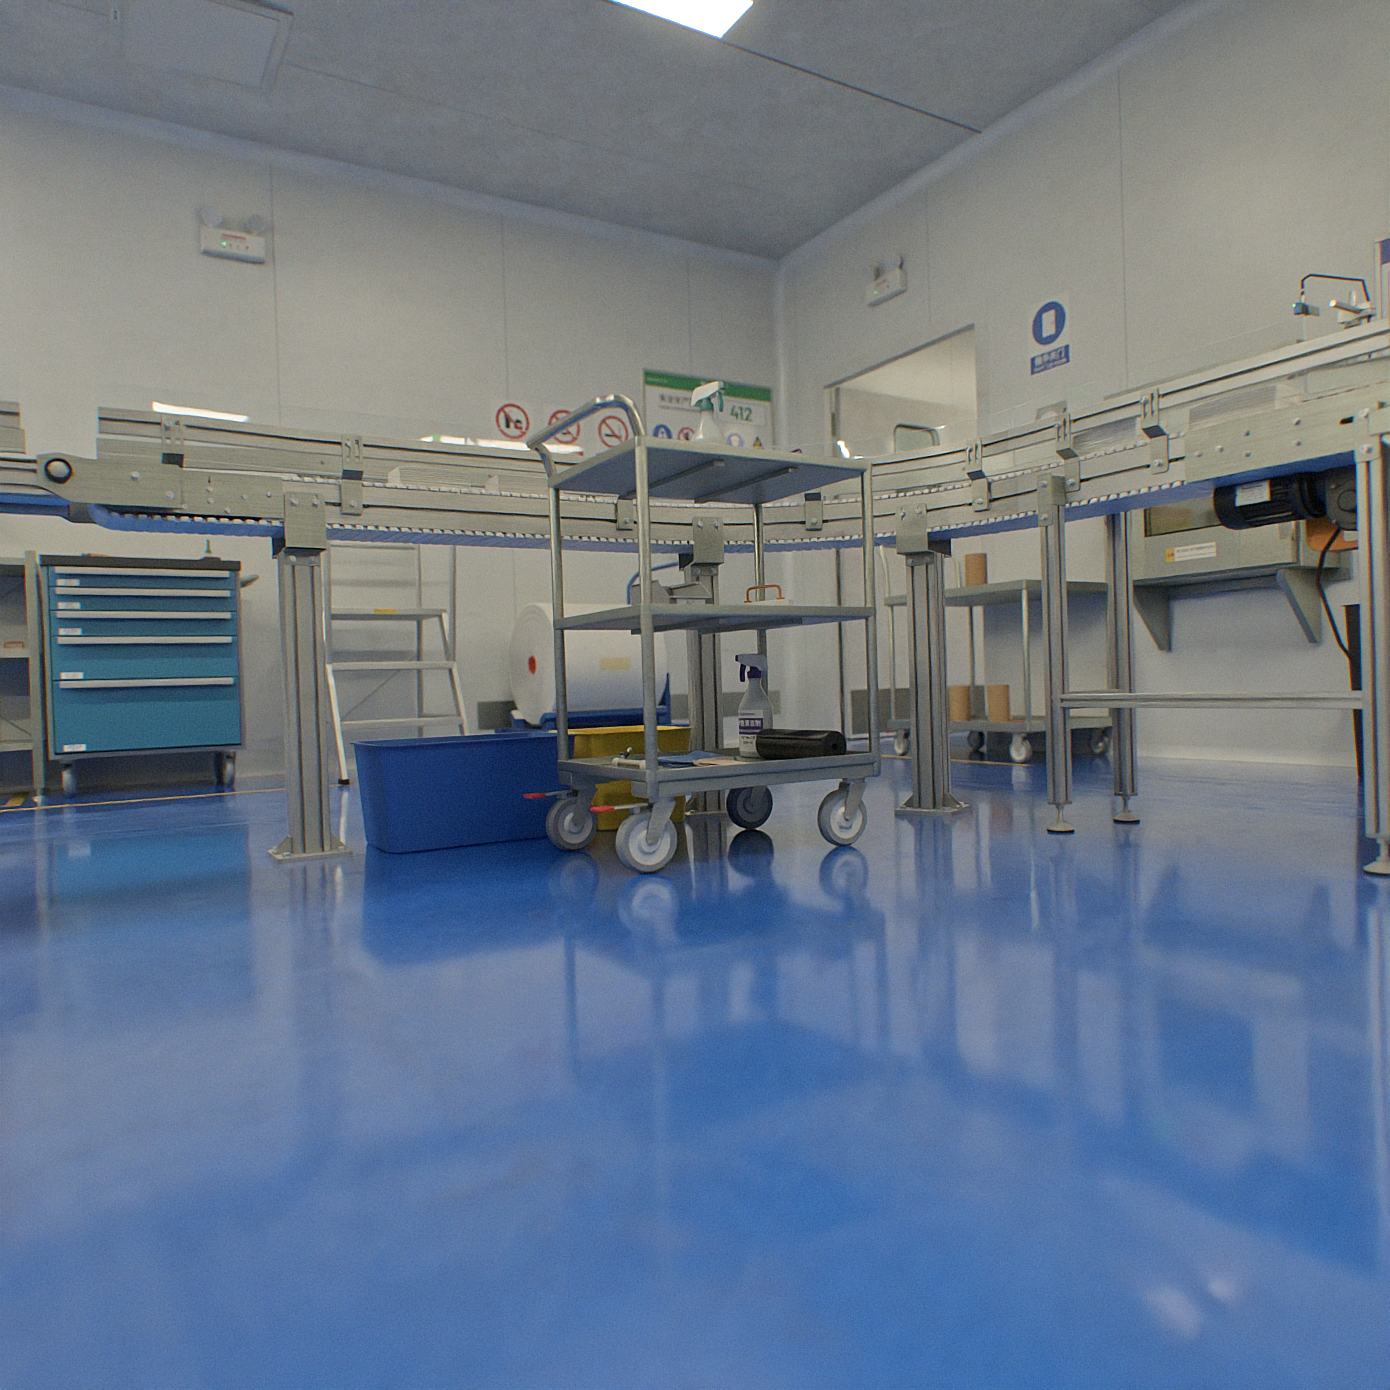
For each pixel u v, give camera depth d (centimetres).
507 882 194.9
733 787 205.7
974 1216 69.3
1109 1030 104.3
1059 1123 83.2
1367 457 175.3
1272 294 380.0
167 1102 93.5
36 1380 55.6
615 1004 118.0
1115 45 425.8
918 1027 107.0
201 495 215.6
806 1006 115.1
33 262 438.2
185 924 167.5
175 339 466.1
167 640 410.9
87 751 399.5
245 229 481.6
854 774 221.8
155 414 206.9
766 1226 68.9
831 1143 80.9
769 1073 95.8
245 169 481.8
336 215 503.0
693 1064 98.7
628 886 187.2
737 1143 81.4
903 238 545.8
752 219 575.3
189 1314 61.1
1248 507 208.6
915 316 540.1
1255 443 196.3
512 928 157.3
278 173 489.3
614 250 581.7
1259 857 195.6
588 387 572.7
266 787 418.0
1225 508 212.3
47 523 440.2
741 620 218.1
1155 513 418.2
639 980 127.3
